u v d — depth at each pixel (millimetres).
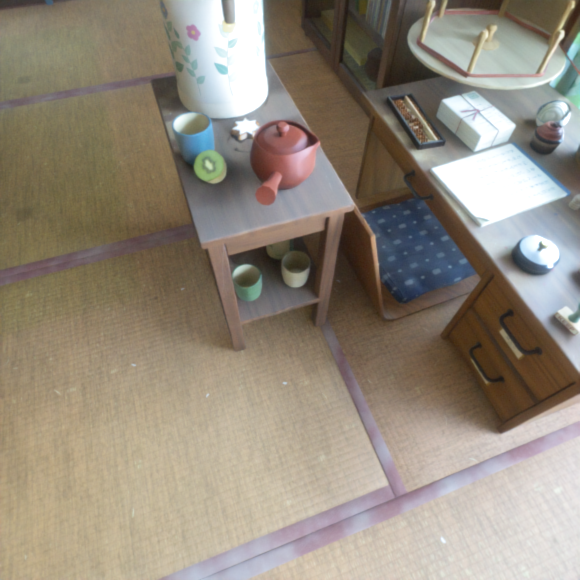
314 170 723
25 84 1653
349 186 1355
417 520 829
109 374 990
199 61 706
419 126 954
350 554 796
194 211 665
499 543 809
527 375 782
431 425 933
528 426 935
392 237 1185
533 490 862
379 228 1206
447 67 967
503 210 813
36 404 948
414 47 1015
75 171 1378
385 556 795
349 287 1136
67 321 1067
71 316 1075
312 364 1010
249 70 743
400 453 899
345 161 1423
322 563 788
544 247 717
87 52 1793
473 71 959
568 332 676
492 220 798
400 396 969
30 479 862
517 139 950
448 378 995
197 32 665
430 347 1040
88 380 981
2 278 1136
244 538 808
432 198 914
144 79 1682
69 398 957
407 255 1150
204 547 799
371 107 1021
